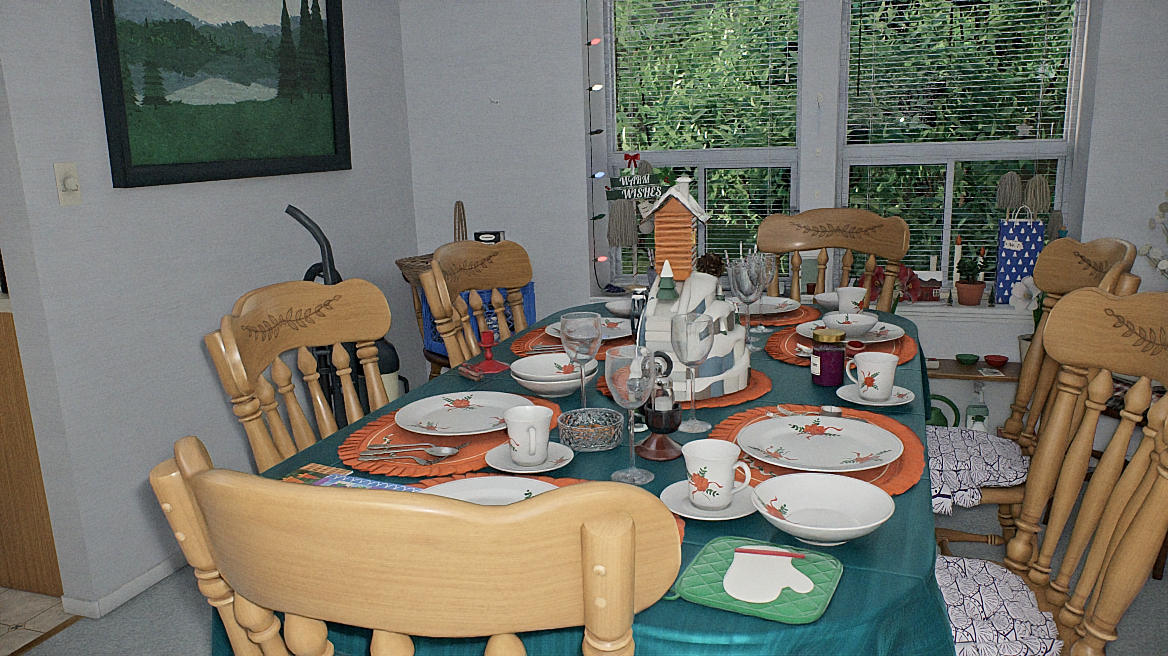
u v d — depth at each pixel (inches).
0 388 99.55
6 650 93.68
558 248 153.64
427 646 43.30
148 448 105.41
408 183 158.85
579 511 30.26
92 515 98.35
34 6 89.16
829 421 62.73
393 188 154.19
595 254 155.49
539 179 151.94
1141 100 120.48
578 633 40.49
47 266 91.79
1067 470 62.73
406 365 160.94
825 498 49.99
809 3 138.97
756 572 42.92
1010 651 55.55
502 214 155.71
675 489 52.88
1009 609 58.44
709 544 46.16
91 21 95.48
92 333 97.32
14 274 91.99
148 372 104.91
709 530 48.46
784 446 59.38
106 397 99.43
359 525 29.06
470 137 154.44
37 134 90.08
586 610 31.71
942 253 144.44
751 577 42.45
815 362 74.20
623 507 30.97
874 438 59.38
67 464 95.75
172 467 36.88
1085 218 125.89
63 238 93.41
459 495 52.56
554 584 31.09
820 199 145.06
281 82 123.48
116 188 99.48
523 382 72.80
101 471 99.22
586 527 30.17
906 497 51.84
